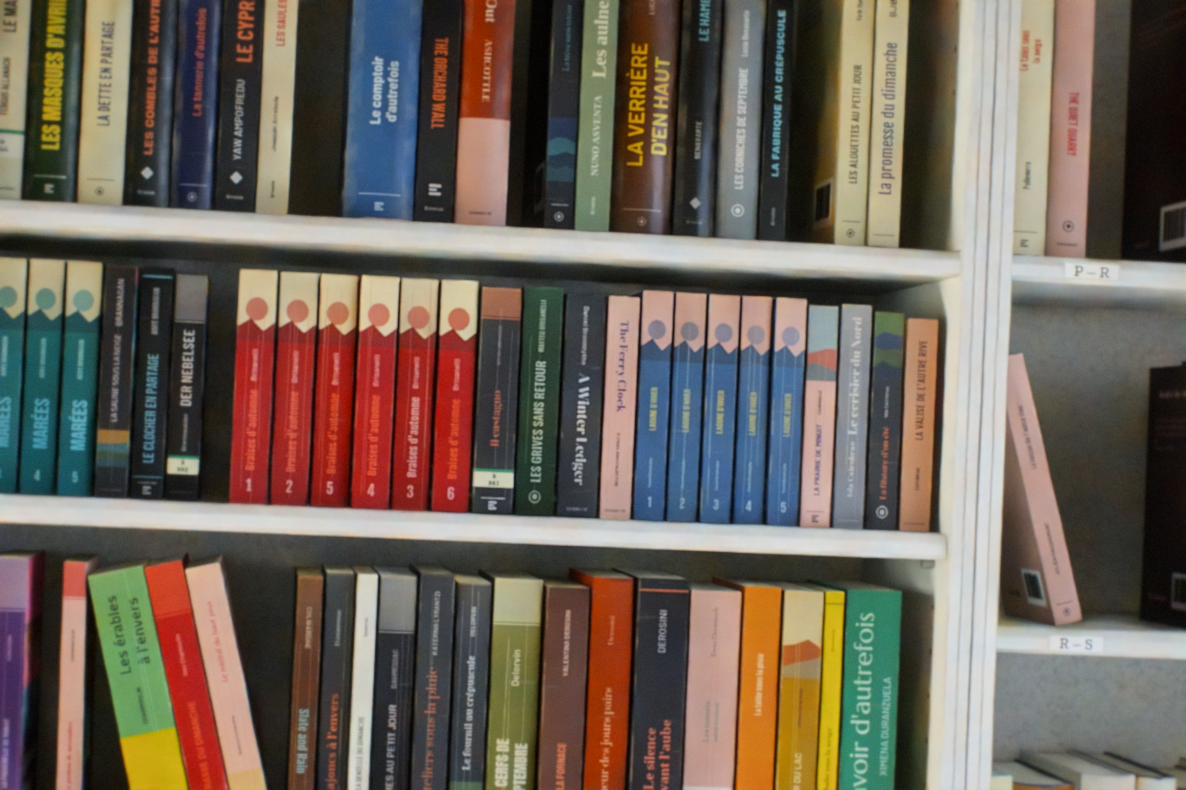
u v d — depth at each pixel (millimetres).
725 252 1860
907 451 1903
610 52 1875
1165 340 2174
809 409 1898
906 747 1971
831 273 1908
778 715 1889
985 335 1879
